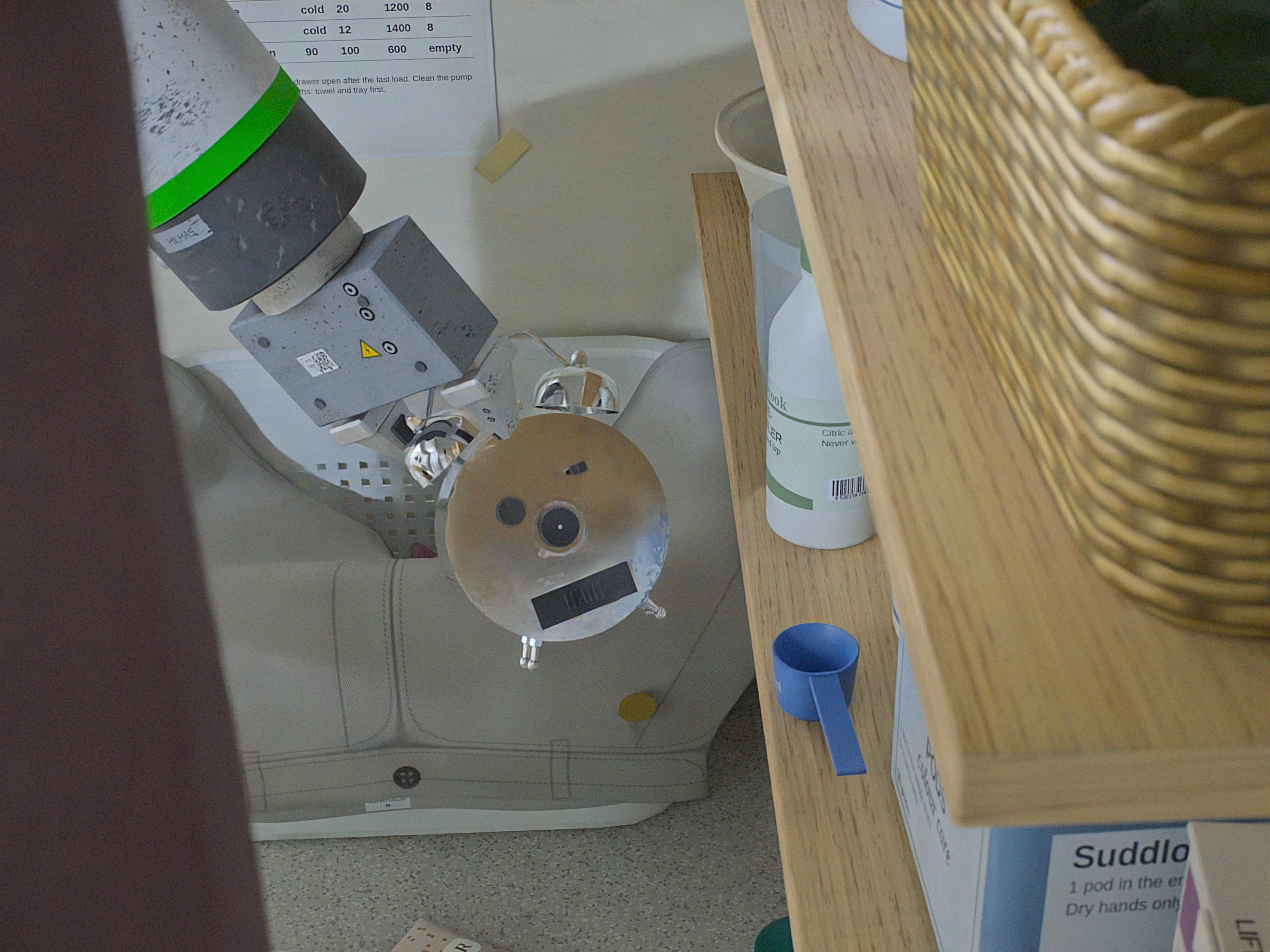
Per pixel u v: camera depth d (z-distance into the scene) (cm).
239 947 25.3
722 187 140.9
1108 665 41.5
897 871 79.2
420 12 136.7
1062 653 41.9
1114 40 54.0
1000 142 45.5
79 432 18.8
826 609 95.2
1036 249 43.4
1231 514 39.6
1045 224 42.0
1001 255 47.7
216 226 86.4
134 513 20.9
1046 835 62.6
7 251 15.8
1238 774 39.5
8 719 16.7
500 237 146.1
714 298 125.2
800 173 65.6
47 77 17.0
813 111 70.2
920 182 59.1
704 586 117.8
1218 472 39.1
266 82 86.7
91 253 18.6
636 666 119.3
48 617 18.1
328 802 123.3
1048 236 41.9
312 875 130.2
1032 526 46.3
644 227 146.1
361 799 123.2
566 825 132.7
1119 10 54.2
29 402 16.9
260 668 118.0
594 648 118.4
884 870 79.3
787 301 95.5
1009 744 39.3
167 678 22.2
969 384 52.4
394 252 89.5
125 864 21.0
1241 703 40.3
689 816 134.5
